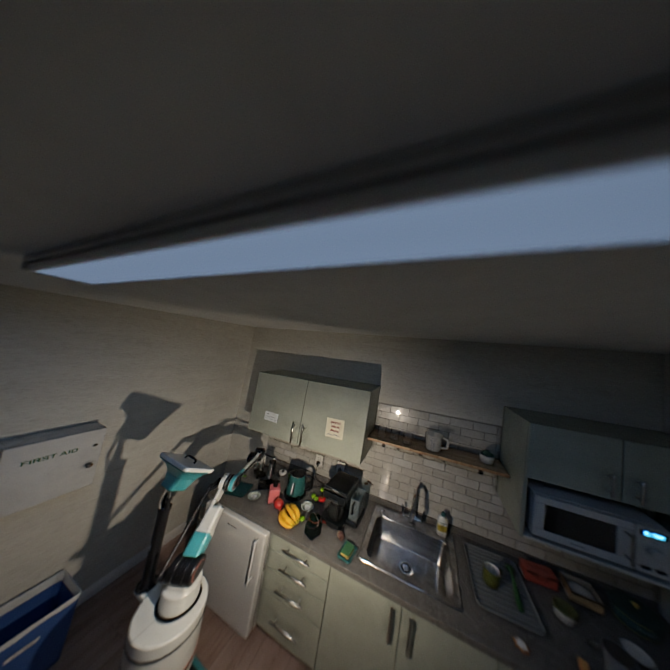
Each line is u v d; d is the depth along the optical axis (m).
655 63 0.101
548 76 0.109
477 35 0.098
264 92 0.128
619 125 0.114
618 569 0.938
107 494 1.491
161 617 0.930
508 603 1.072
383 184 0.164
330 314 0.978
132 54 0.117
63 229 0.349
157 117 0.150
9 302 1.059
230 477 1.315
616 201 0.140
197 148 0.172
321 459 1.930
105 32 0.109
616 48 0.098
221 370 2.200
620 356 1.314
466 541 1.425
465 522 1.475
